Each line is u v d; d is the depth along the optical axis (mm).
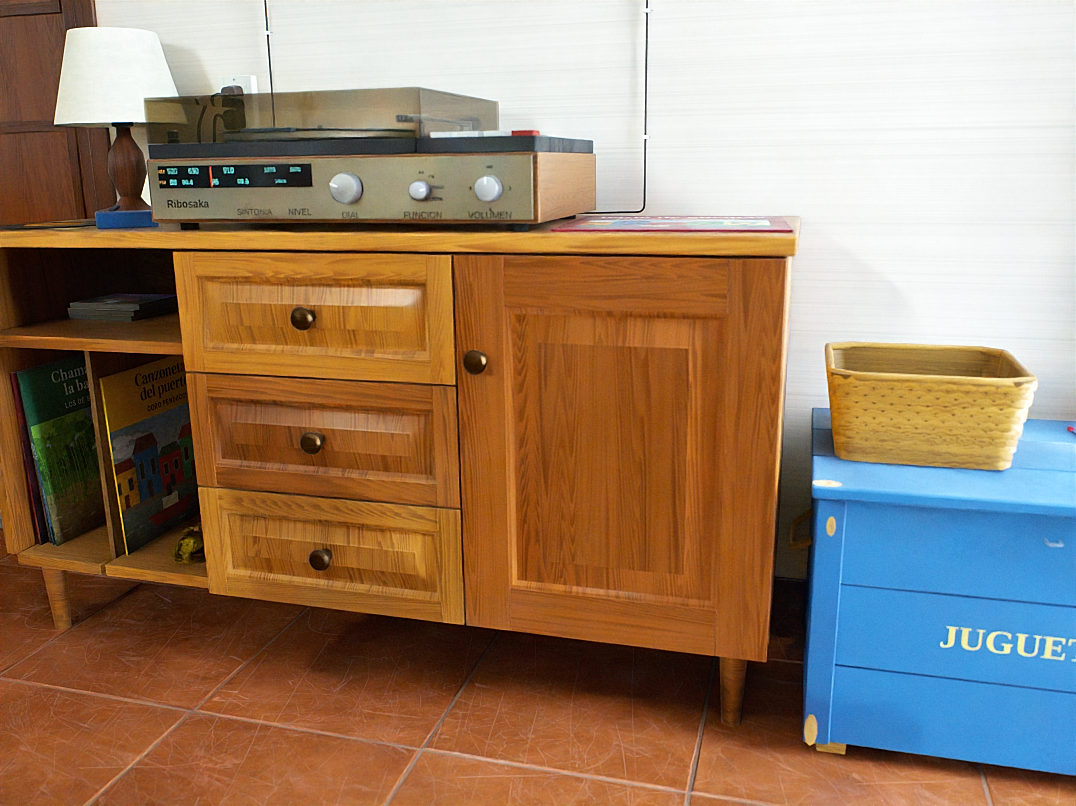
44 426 1657
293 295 1357
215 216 1364
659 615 1315
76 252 1743
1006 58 1422
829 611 1244
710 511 1267
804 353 1608
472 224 1441
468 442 1331
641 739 1361
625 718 1413
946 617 1212
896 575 1217
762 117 1536
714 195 1586
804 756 1315
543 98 1625
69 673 1558
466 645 1635
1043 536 1156
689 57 1545
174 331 1548
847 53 1479
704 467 1253
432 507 1374
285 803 1233
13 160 2131
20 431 1631
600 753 1330
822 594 1241
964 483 1204
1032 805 1205
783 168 1546
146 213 1492
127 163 1717
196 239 1369
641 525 1291
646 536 1293
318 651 1621
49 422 1668
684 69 1551
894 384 1239
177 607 1790
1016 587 1179
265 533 1467
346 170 1292
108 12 1811
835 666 1269
